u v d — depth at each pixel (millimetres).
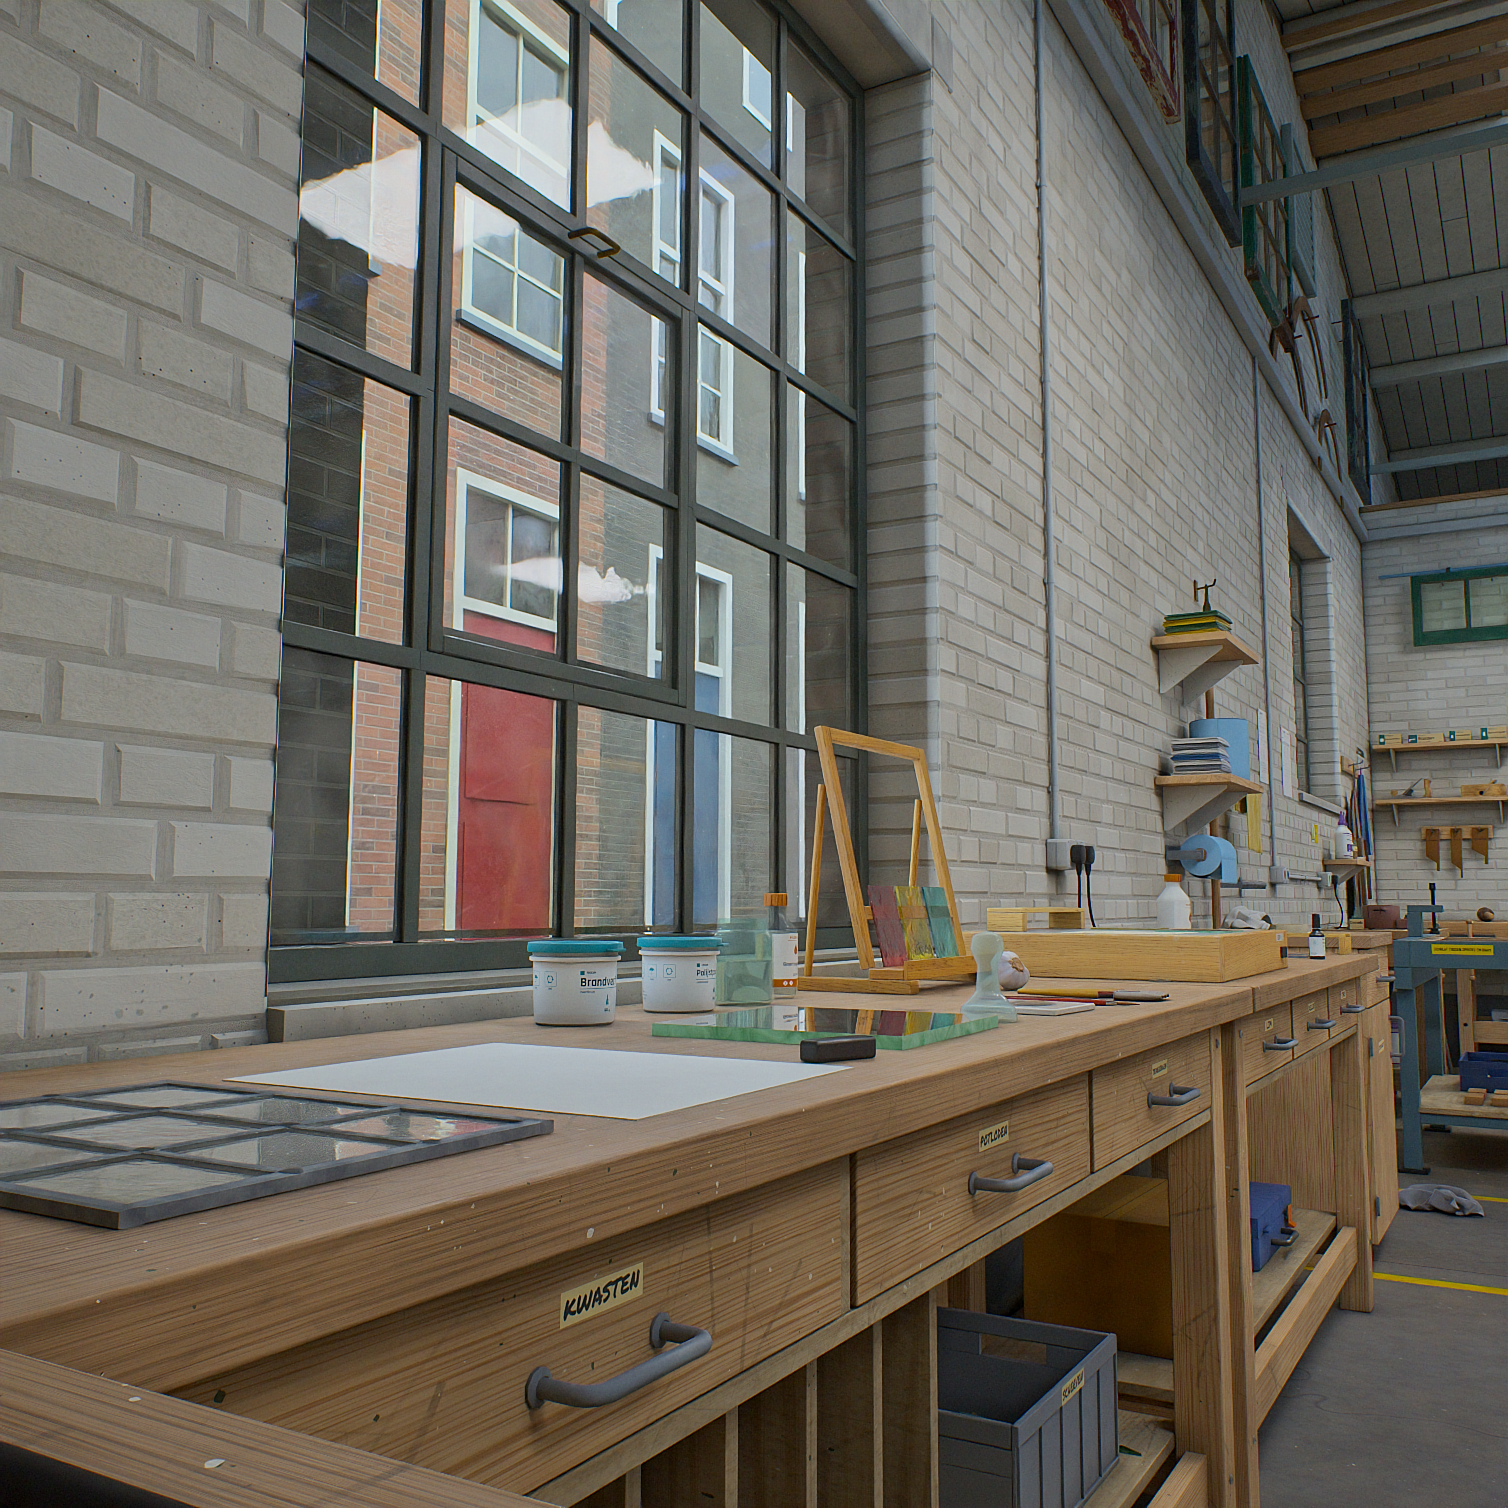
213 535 1258
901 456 2802
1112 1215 2433
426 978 1627
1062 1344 1956
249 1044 1260
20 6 1123
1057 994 1883
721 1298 860
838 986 1974
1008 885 2992
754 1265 896
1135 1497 1828
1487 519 8519
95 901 1140
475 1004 1492
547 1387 698
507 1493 258
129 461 1188
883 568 2799
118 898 1156
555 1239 660
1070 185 3675
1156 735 4158
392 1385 622
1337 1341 3130
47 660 1114
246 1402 554
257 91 1326
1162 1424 2046
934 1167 1152
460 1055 1151
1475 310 9177
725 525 2346
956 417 2867
